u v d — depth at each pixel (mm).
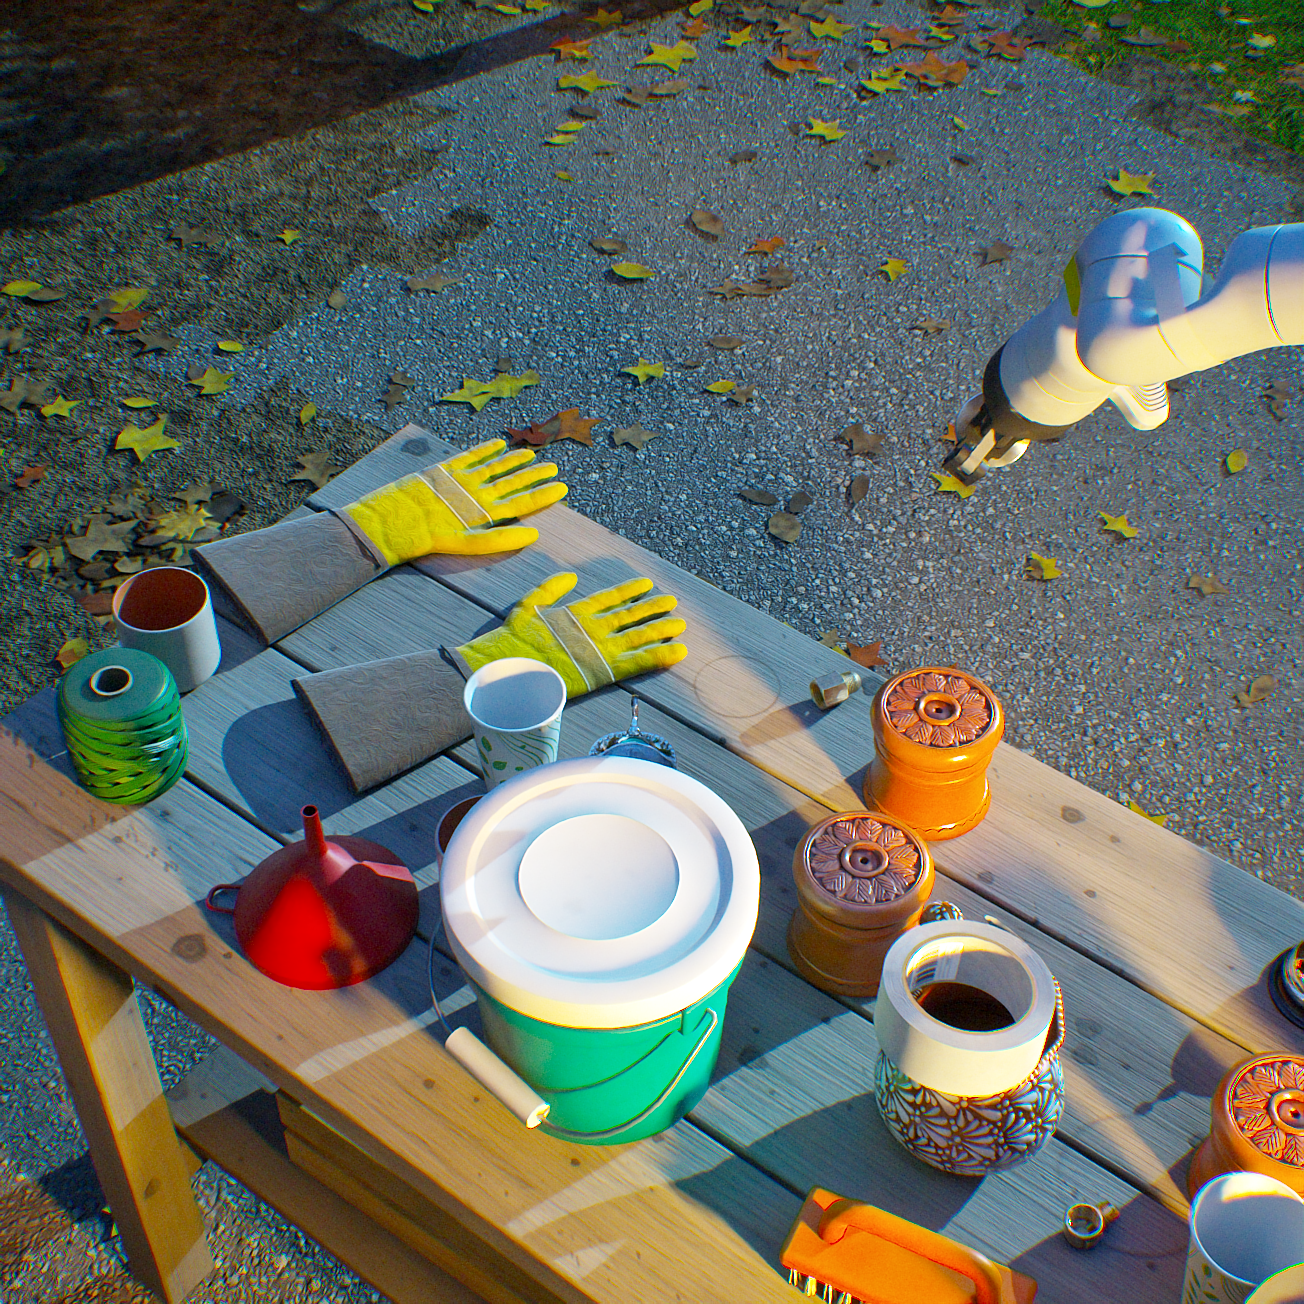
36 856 1653
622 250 3625
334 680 1757
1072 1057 1524
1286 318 1199
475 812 1426
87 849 1659
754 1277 1401
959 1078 1312
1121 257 1256
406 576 1881
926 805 1648
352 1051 1526
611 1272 1403
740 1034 1537
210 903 1611
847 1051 1527
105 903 1621
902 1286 1351
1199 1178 1438
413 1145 1471
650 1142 1473
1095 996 1562
